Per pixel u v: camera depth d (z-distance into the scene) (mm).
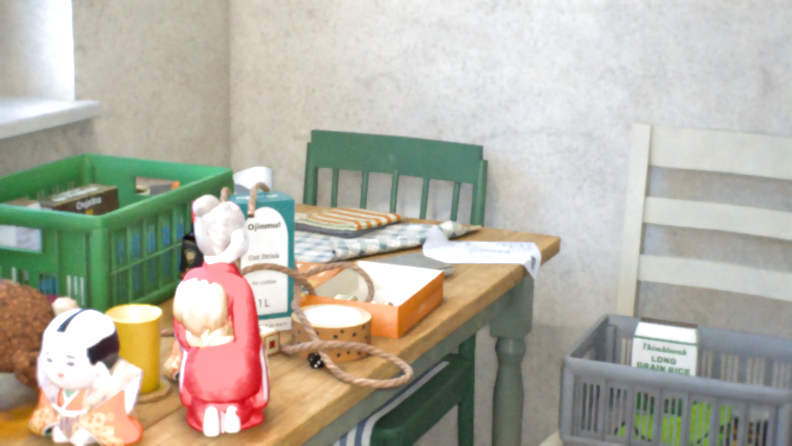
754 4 2549
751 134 2544
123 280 2056
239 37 3002
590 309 2803
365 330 1925
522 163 2797
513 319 2584
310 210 2785
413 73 2853
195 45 2889
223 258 1622
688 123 2644
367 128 2922
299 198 3024
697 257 2691
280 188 3038
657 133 2607
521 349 2611
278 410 1730
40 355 1622
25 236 2139
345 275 2190
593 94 2708
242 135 3049
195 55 2894
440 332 2096
